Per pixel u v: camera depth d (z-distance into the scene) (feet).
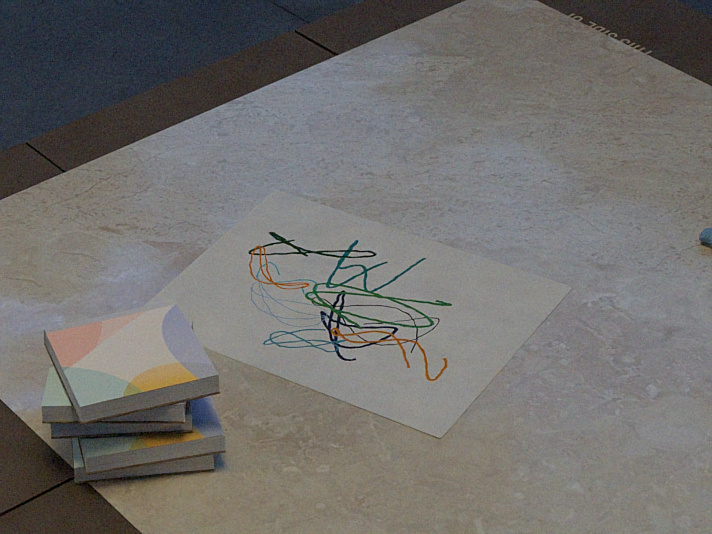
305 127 5.713
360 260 5.147
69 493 4.502
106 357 4.464
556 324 4.861
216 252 5.230
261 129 5.724
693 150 5.447
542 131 5.590
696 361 4.700
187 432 4.470
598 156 5.461
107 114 5.869
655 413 4.558
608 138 5.532
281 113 5.788
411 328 4.893
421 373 4.745
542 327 4.856
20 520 4.441
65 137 5.781
